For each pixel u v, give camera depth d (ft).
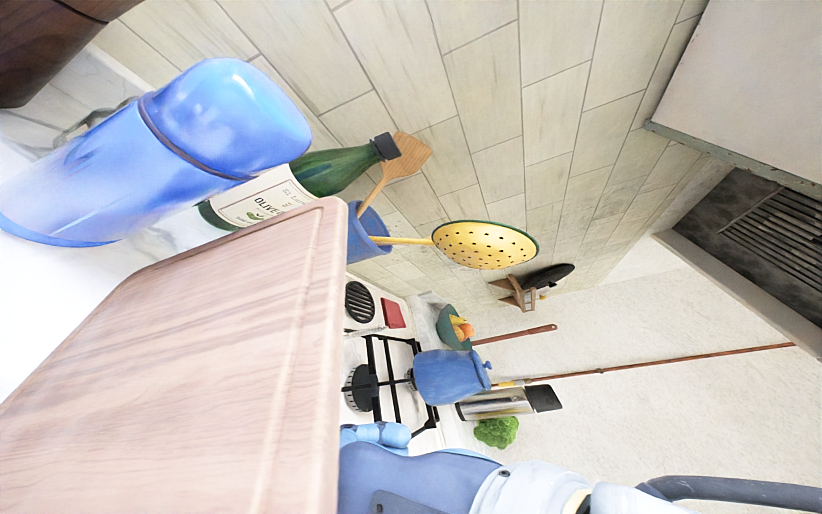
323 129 0.967
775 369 2.765
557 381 3.411
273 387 0.222
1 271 0.472
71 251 0.568
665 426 2.811
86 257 0.585
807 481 2.295
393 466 0.355
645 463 2.705
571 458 2.930
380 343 1.900
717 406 2.759
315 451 0.172
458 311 4.124
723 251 1.935
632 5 0.752
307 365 0.224
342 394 1.291
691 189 1.757
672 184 1.647
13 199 0.456
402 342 2.263
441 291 3.023
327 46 0.738
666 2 0.757
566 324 3.785
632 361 3.249
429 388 1.709
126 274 0.635
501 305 4.173
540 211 1.717
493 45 0.795
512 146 1.172
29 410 0.355
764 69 0.712
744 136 0.833
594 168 1.395
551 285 2.846
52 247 0.545
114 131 0.385
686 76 0.898
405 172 1.099
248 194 0.839
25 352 0.452
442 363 1.791
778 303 1.733
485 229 0.679
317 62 0.770
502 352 3.878
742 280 1.879
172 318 0.381
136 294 0.510
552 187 1.496
